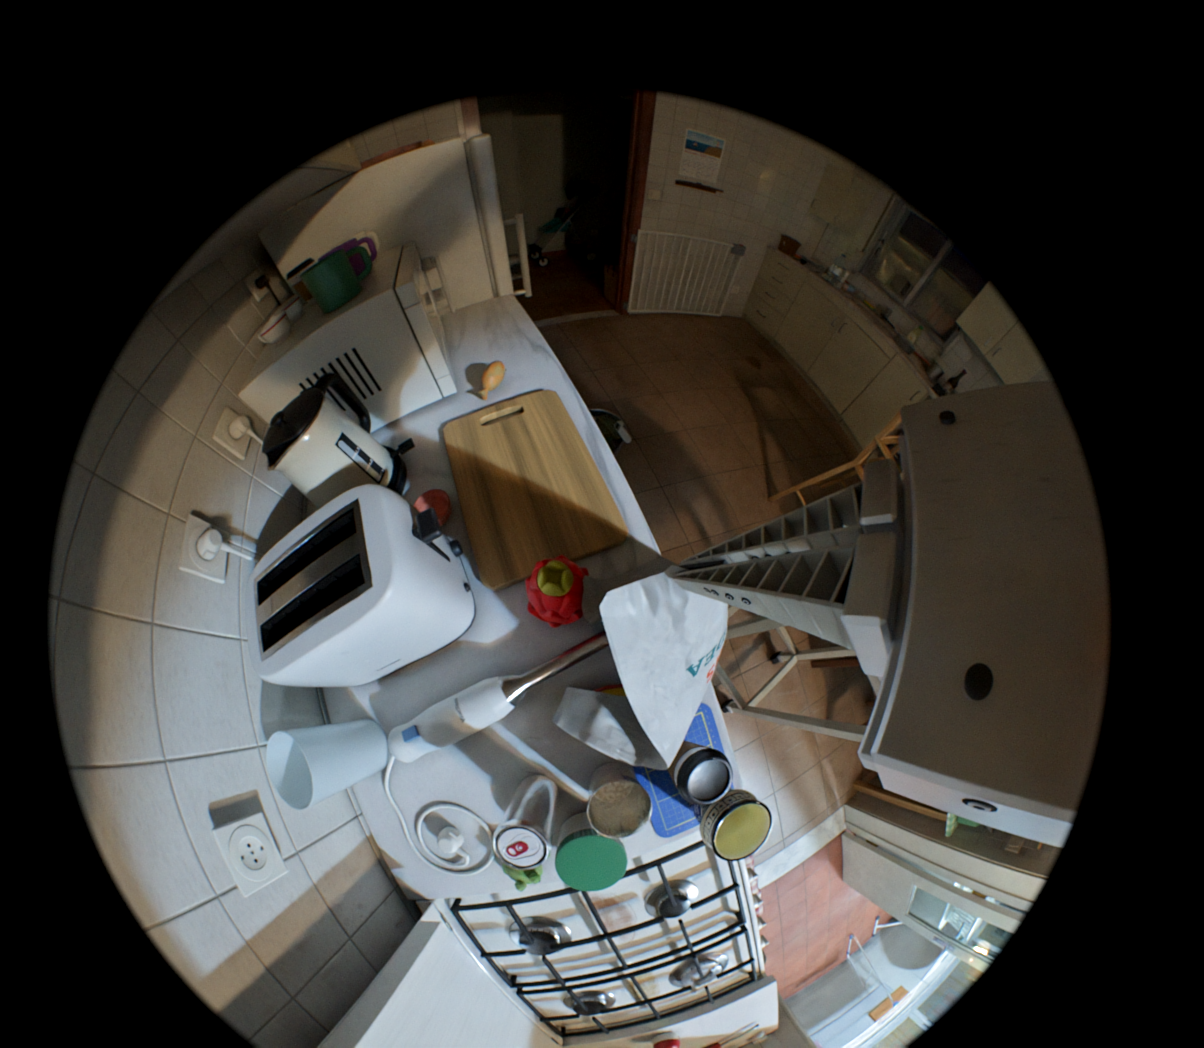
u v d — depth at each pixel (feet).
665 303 5.311
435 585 0.951
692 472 4.751
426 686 1.324
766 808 0.880
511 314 1.759
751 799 0.902
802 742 4.071
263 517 1.096
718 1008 0.943
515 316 1.752
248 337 0.629
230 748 0.635
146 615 0.339
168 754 0.325
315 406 0.778
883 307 2.343
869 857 2.868
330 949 0.519
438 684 1.326
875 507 0.180
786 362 5.470
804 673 4.243
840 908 3.389
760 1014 0.868
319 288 0.531
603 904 1.298
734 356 5.377
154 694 0.333
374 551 0.769
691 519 4.611
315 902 0.637
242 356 0.652
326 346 0.801
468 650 1.351
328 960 0.466
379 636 0.855
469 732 1.169
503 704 1.164
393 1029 0.328
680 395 5.055
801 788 3.946
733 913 1.262
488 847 1.208
